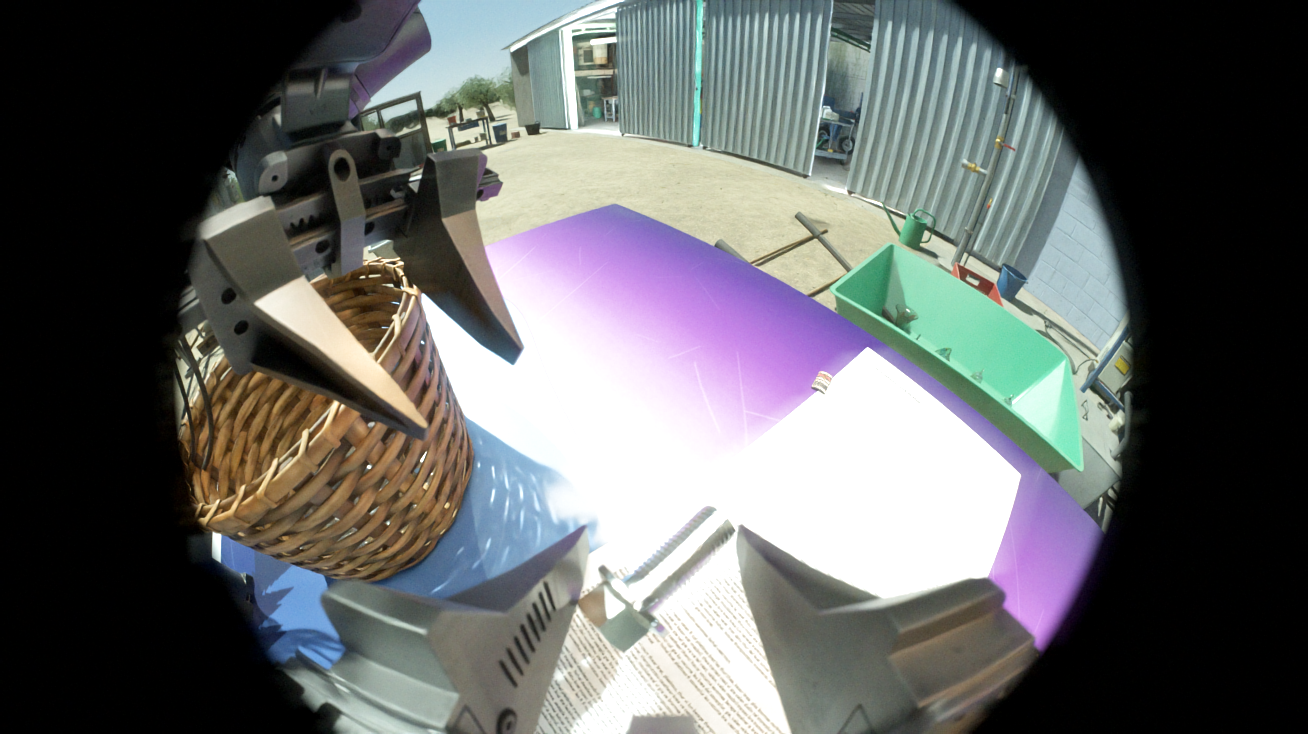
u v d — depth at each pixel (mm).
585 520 252
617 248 562
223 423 146
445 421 226
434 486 204
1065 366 642
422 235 111
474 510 252
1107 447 608
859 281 934
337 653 145
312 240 75
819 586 66
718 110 4393
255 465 171
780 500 260
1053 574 160
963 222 2615
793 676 60
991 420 600
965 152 2194
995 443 278
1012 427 548
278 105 60
